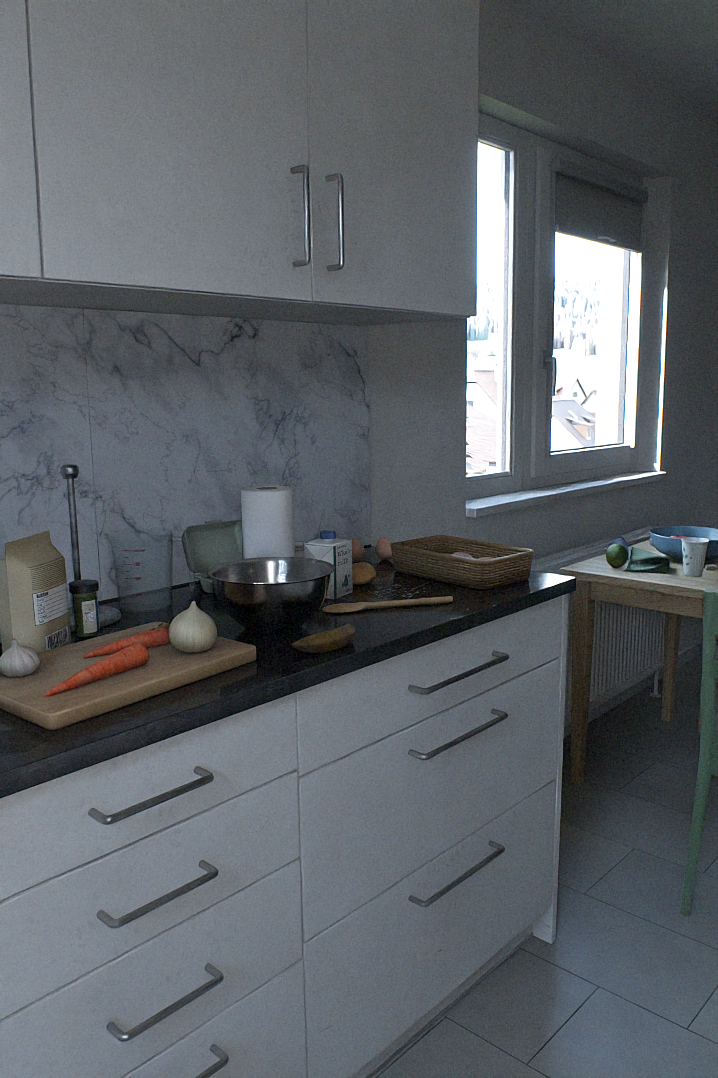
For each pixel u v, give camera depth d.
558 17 2.602
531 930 2.043
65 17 1.158
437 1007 1.773
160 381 1.733
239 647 1.310
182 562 1.824
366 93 1.600
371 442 2.244
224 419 1.863
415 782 1.538
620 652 3.237
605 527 3.289
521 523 2.835
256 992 1.296
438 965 1.665
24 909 0.993
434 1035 1.733
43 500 1.575
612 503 3.310
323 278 1.573
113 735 1.035
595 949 1.994
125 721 1.077
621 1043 1.699
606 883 2.262
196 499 1.832
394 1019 1.576
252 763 1.237
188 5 1.298
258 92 1.415
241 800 1.229
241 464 1.913
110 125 1.227
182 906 1.170
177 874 1.157
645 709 3.484
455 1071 1.637
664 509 3.683
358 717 1.401
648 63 2.981
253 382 1.911
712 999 1.817
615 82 2.978
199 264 1.369
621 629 3.221
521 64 2.551
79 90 1.186
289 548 1.629
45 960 1.021
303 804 1.327
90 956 1.068
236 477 1.906
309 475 2.072
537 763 1.865
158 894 1.137
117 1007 1.107
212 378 1.827
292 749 1.295
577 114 2.815
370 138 1.621
